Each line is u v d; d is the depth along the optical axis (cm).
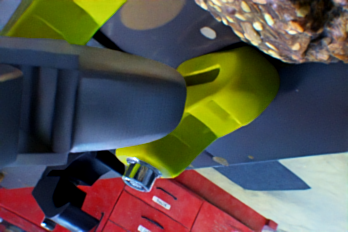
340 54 14.6
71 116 11.0
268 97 22.2
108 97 11.1
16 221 263.0
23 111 11.8
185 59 26.4
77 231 38.5
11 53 10.1
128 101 11.4
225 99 22.0
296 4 12.7
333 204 279.2
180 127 23.7
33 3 19.2
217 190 336.0
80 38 19.9
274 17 13.5
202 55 25.2
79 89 10.7
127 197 295.6
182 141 24.1
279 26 13.8
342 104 23.8
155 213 303.2
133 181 24.7
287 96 25.3
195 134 24.0
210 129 23.9
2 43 10.3
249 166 282.0
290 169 262.3
